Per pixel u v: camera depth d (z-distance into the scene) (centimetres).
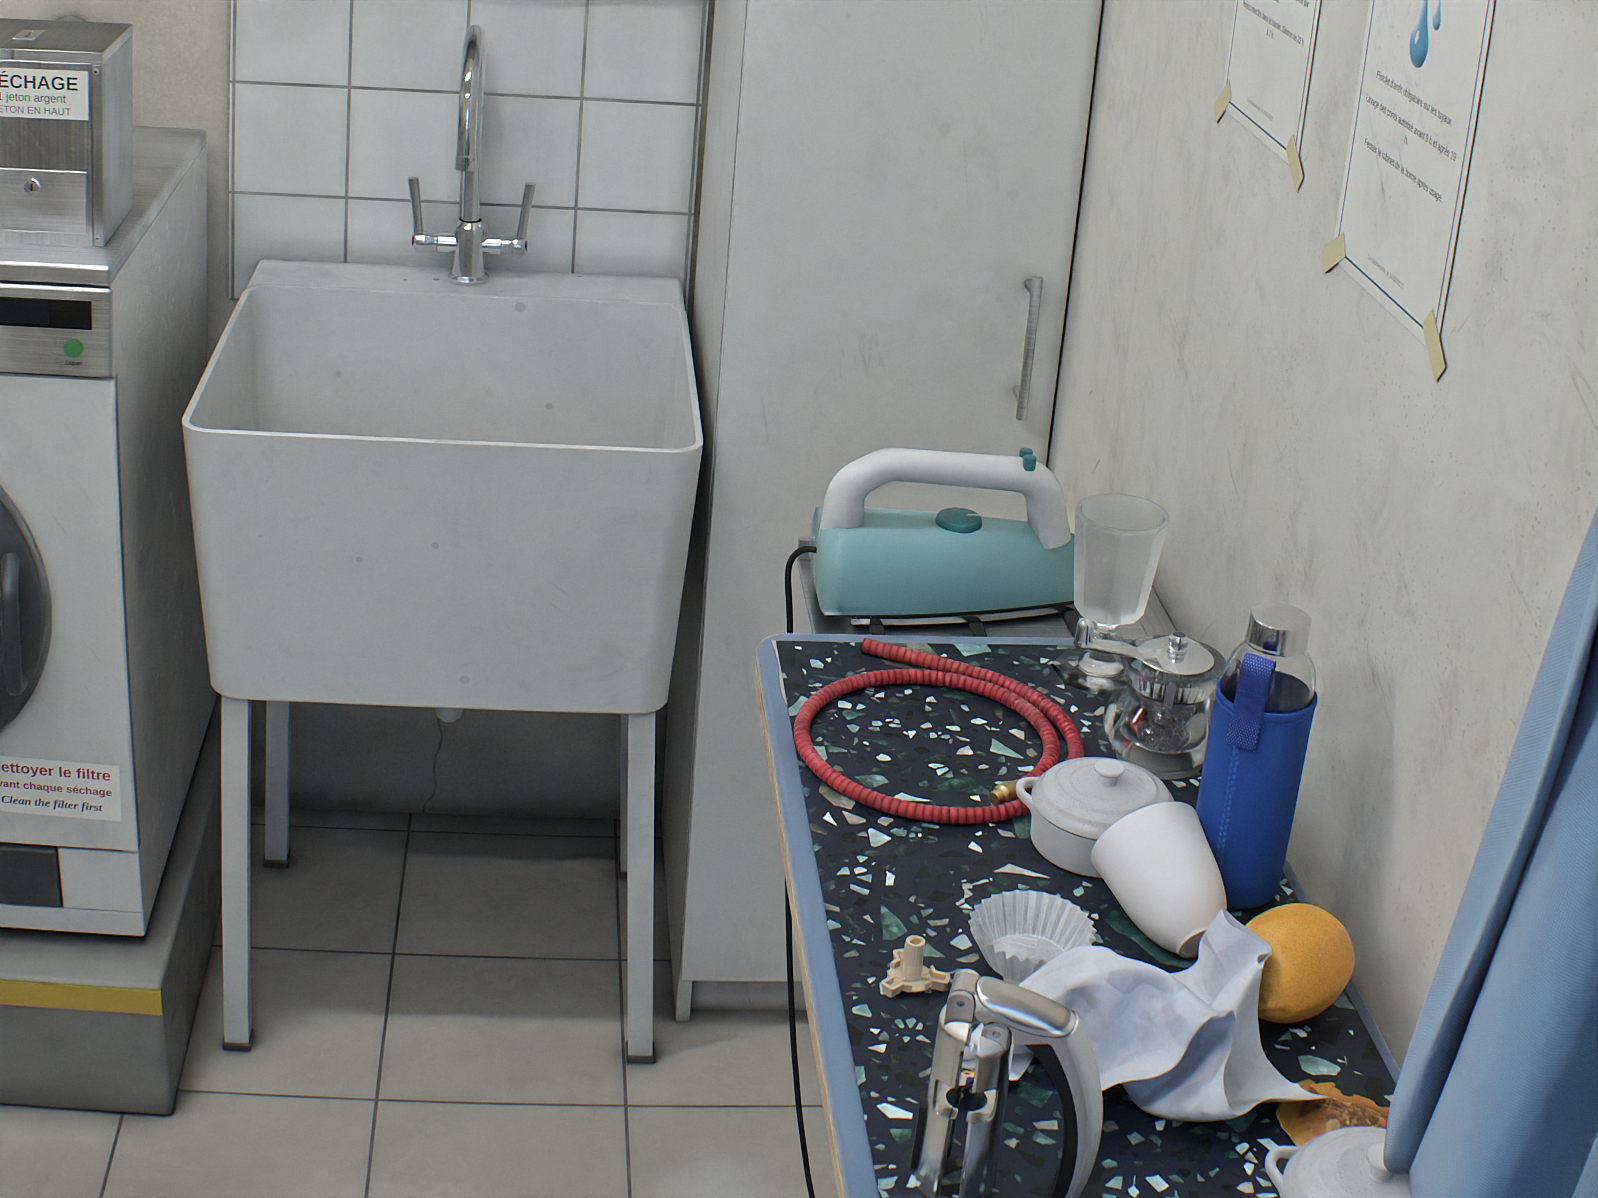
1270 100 169.6
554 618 228.2
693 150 274.8
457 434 269.2
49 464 211.8
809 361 232.4
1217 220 182.4
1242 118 176.5
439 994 258.9
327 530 221.4
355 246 273.0
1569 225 116.8
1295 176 162.7
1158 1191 112.8
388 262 274.1
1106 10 224.0
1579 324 114.9
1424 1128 99.2
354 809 298.2
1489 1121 87.6
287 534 221.0
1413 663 134.8
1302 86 162.1
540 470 221.8
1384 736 138.7
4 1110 225.7
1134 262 208.4
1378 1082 123.4
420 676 228.9
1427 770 131.2
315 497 219.9
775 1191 229.5
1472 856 123.4
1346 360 150.4
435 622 226.7
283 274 266.5
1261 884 140.6
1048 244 231.8
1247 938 126.5
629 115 272.4
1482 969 93.9
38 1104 226.8
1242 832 139.1
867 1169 113.4
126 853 226.5
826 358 232.5
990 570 184.0
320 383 265.3
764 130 224.1
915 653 172.4
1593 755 83.8
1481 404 127.2
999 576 184.3
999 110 226.7
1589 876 83.4
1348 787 144.3
